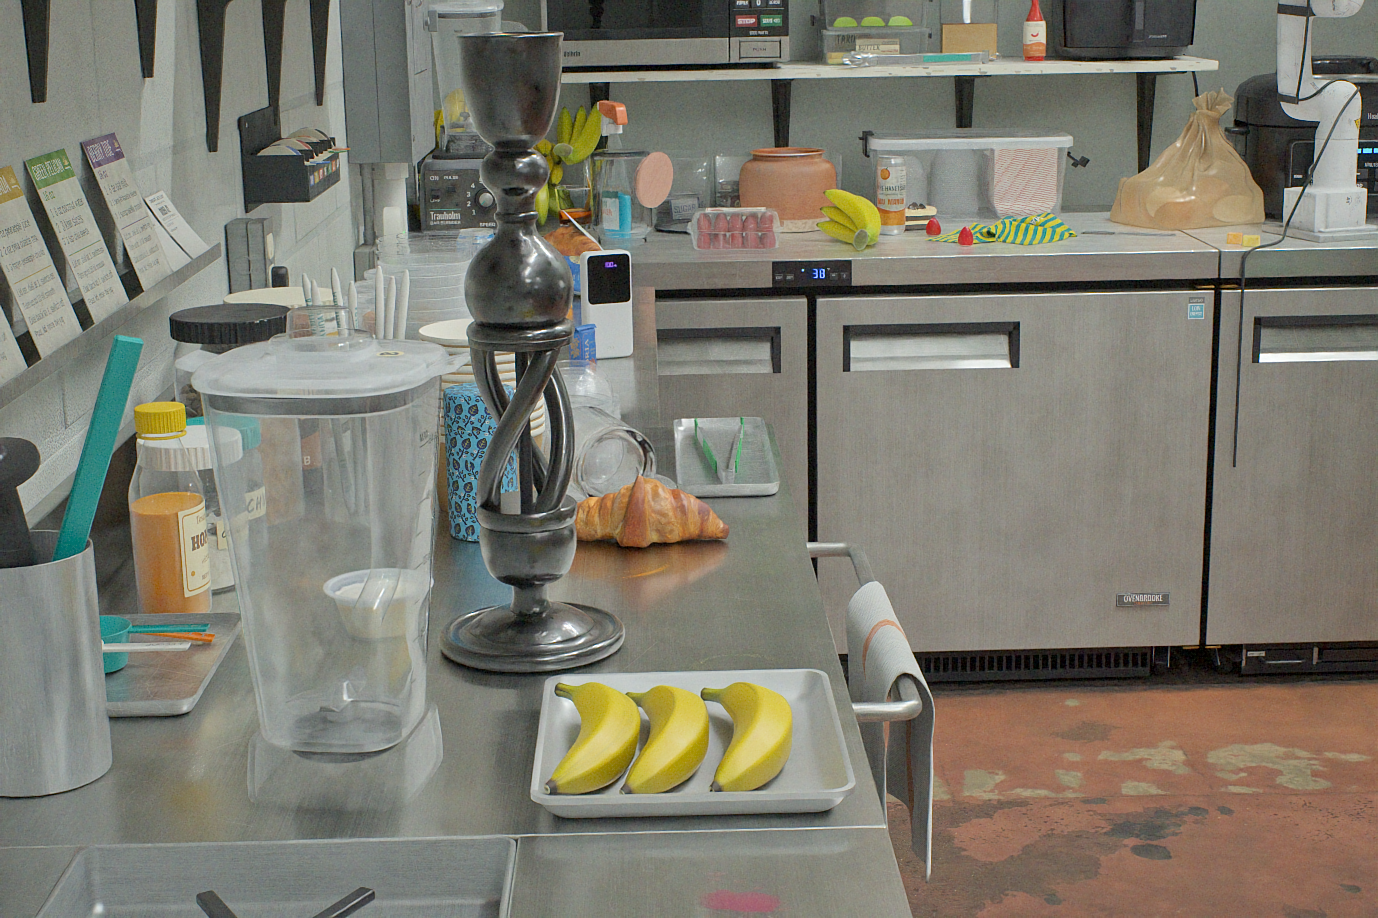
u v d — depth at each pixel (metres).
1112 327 3.865
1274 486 3.944
